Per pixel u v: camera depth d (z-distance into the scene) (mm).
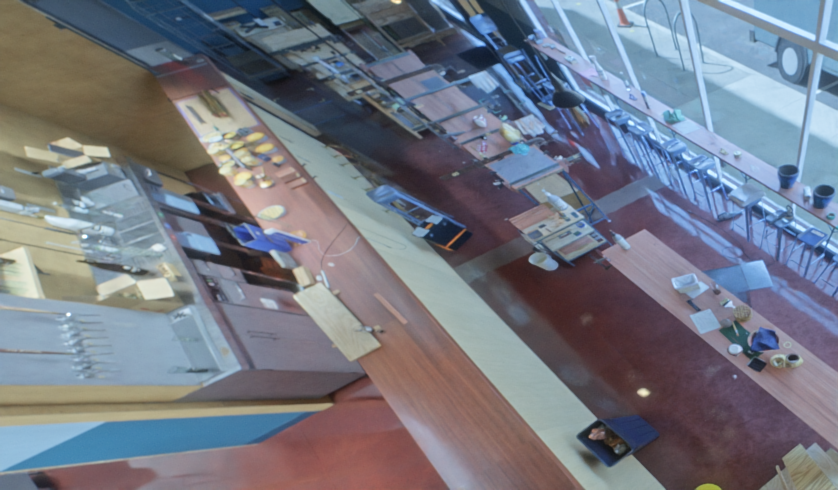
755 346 2257
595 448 2386
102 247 2816
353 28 6178
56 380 1898
